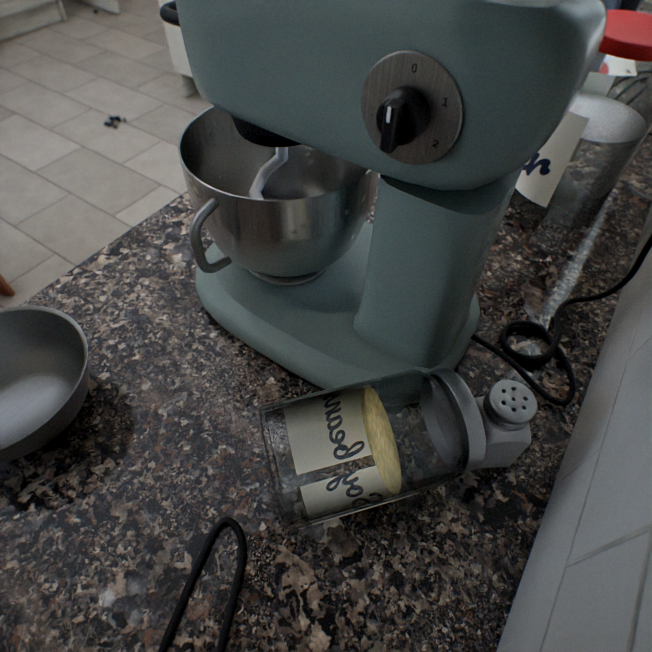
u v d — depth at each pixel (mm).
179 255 612
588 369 510
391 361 468
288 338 485
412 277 390
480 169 290
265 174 469
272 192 580
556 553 331
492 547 392
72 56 3135
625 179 745
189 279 585
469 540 395
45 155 2366
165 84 2899
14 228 2002
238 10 307
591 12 251
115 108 2692
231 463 434
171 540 390
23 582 368
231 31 321
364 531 398
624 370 401
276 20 296
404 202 344
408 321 429
